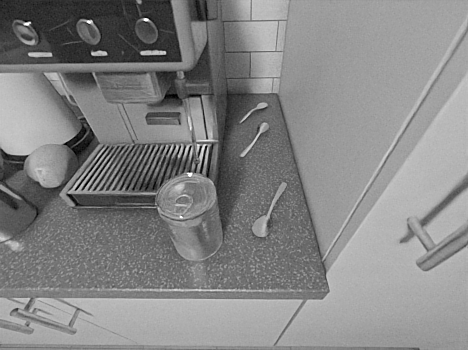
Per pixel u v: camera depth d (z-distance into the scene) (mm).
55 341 810
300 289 282
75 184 355
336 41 273
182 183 277
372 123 197
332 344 793
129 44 208
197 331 639
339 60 265
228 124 579
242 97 697
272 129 558
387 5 176
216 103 393
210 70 338
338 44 267
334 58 279
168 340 765
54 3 186
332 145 286
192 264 308
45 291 289
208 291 284
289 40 551
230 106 654
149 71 231
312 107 369
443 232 228
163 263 310
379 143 187
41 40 206
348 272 308
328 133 300
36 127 426
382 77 183
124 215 371
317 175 345
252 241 332
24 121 411
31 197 403
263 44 614
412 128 152
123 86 262
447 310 446
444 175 168
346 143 247
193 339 744
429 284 339
